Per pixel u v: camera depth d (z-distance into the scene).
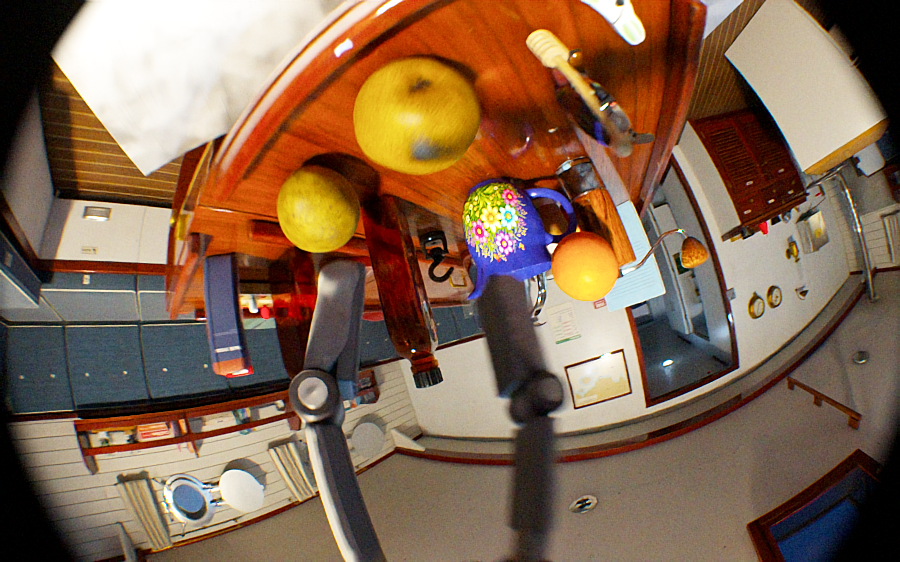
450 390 2.666
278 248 0.342
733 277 1.490
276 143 0.174
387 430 2.449
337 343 0.064
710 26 0.130
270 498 1.251
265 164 0.190
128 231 0.582
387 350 2.743
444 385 2.696
